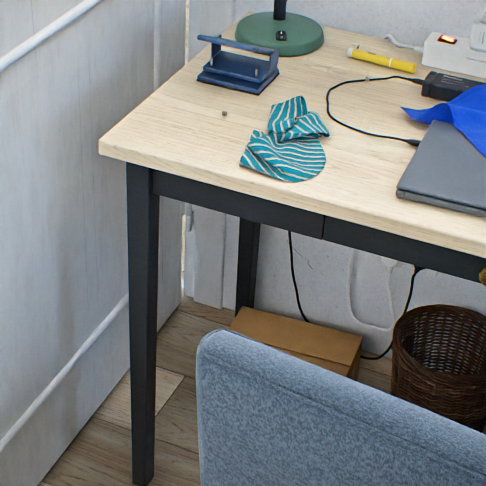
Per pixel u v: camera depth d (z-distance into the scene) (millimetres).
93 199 1971
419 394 2051
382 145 1679
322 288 2399
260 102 1777
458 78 1818
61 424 2088
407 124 1738
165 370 2354
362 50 1958
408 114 1737
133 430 2005
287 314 2477
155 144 1650
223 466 1084
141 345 1884
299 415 975
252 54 1924
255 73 1803
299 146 1647
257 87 1795
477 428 2094
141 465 2046
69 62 1763
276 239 2382
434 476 923
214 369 1007
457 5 1956
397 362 2070
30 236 1788
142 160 1639
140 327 1863
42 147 1751
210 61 1826
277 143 1646
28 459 1992
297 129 1667
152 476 2096
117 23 1884
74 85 1798
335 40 1988
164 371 2352
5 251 1725
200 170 1605
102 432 2193
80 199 1923
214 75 1824
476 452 902
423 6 1983
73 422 2138
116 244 2115
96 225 2010
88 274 2031
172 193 1702
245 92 1799
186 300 2557
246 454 1050
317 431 973
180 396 2289
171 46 2120
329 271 2368
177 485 2087
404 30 2021
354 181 1588
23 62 1633
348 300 2340
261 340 2230
